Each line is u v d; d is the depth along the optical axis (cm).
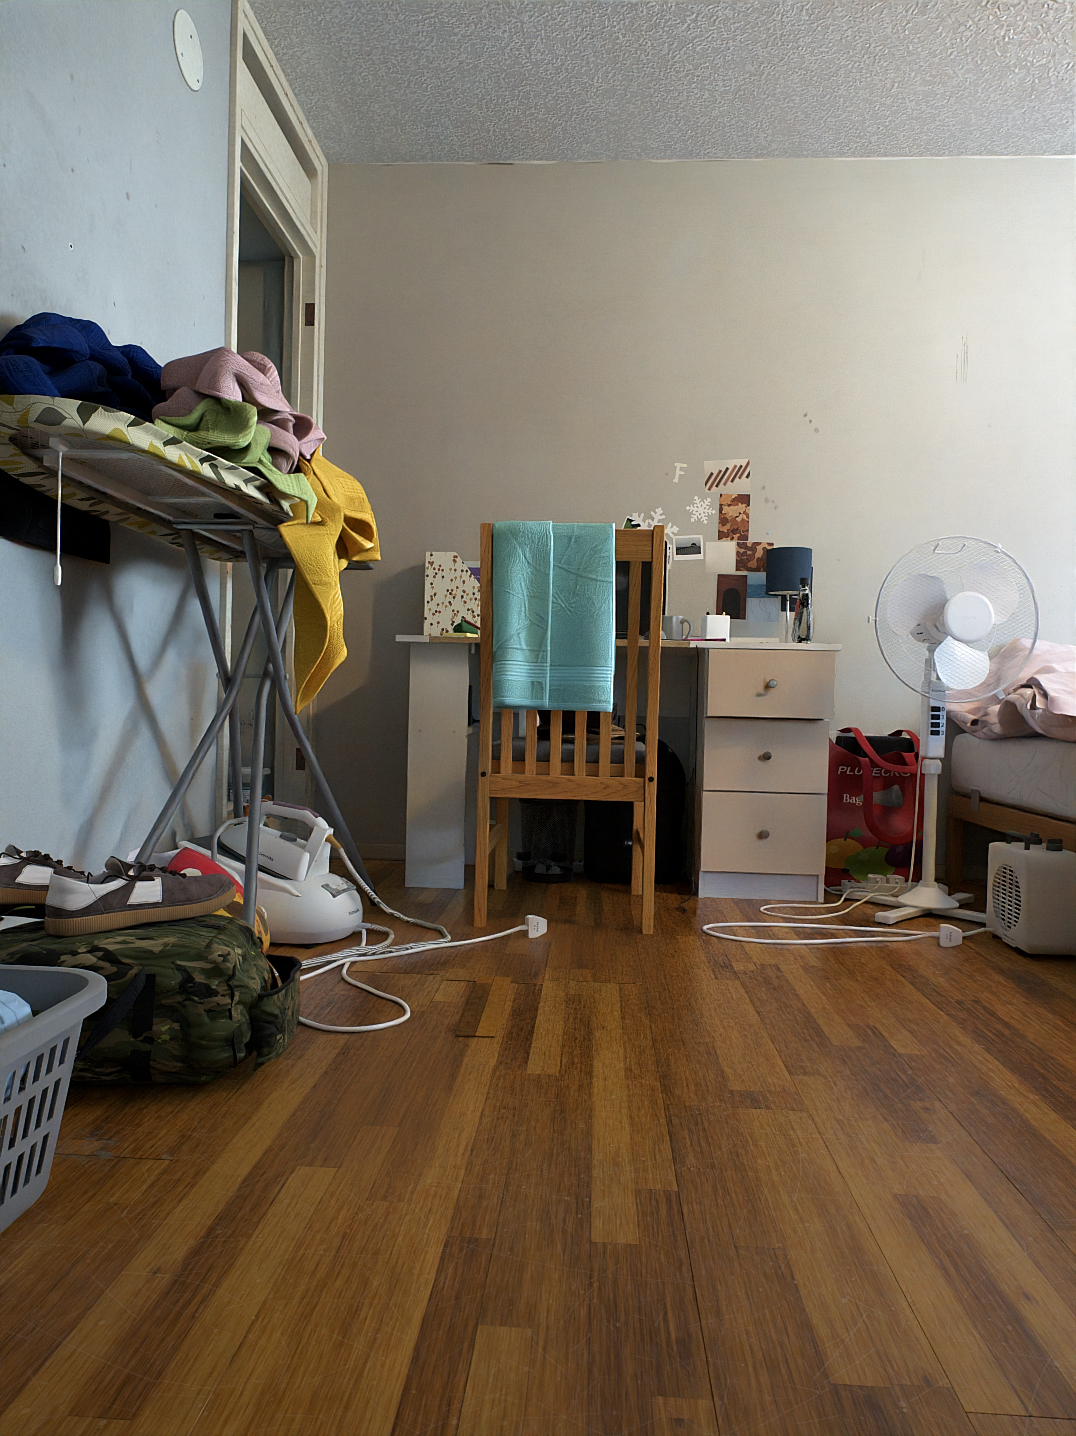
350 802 323.5
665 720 316.5
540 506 318.1
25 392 138.9
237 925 143.6
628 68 269.4
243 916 169.1
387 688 322.2
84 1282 86.9
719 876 270.6
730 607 314.4
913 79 271.1
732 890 270.4
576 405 316.9
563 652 222.0
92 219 179.0
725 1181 108.3
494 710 314.4
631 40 258.1
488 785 229.5
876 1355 79.6
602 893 272.8
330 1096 128.9
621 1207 102.2
